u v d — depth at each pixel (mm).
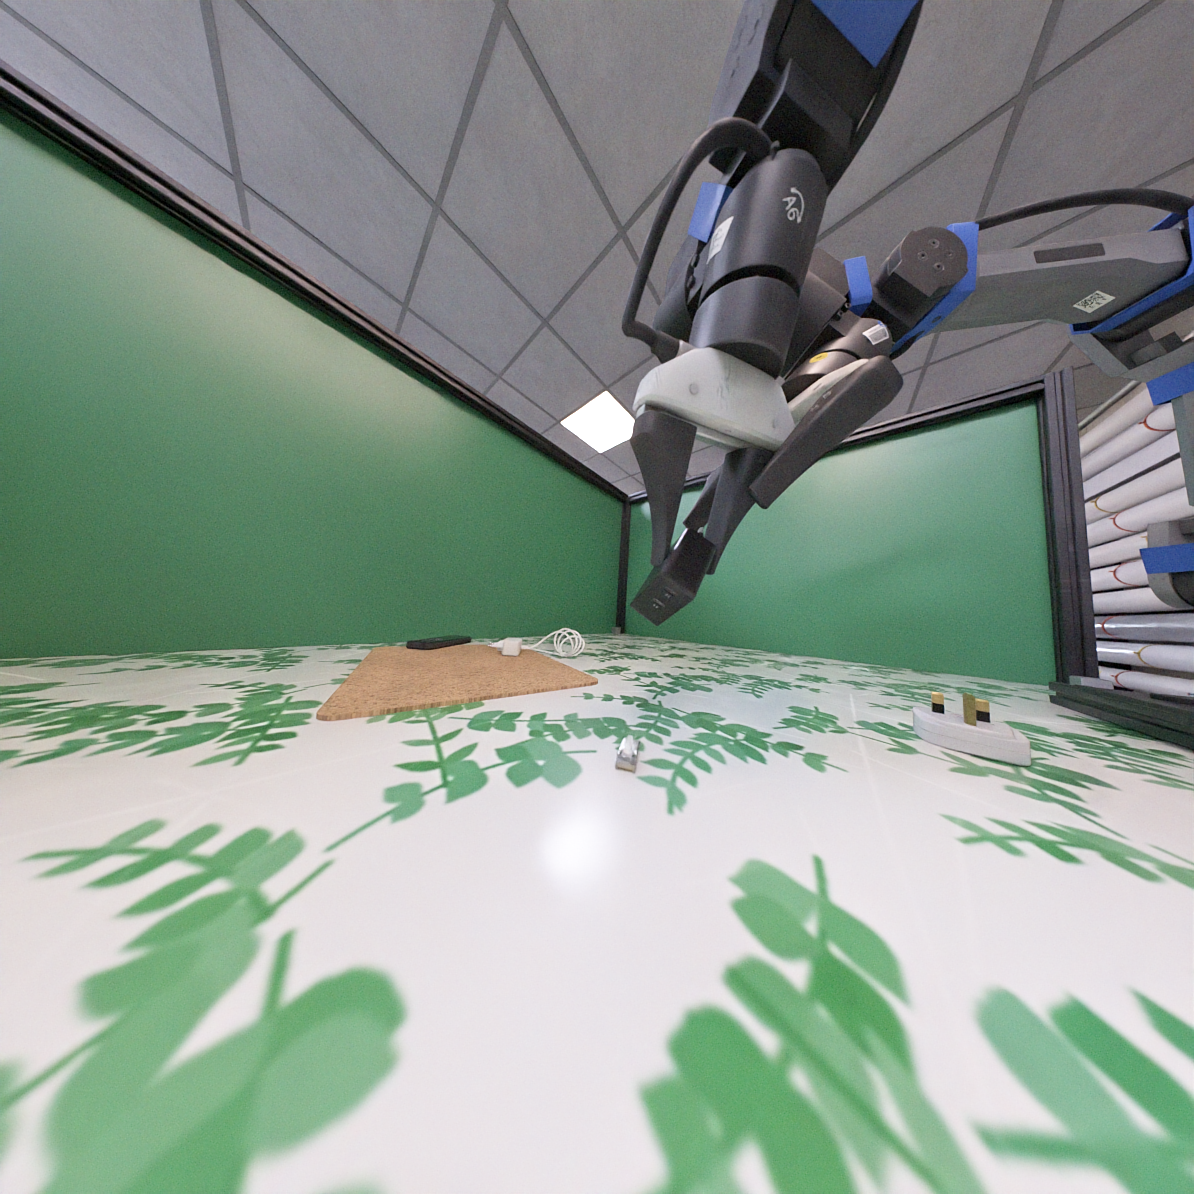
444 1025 55
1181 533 259
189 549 359
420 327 1685
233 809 105
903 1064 54
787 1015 59
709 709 255
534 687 278
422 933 70
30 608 286
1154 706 241
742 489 186
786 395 230
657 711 241
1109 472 1547
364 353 499
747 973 66
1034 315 258
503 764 146
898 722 251
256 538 402
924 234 214
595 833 105
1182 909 89
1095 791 156
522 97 904
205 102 950
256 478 402
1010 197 1048
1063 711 326
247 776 125
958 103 868
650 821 112
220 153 1059
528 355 1828
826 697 323
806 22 122
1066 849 111
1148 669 1713
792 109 129
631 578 1133
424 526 575
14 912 69
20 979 58
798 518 771
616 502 1135
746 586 842
